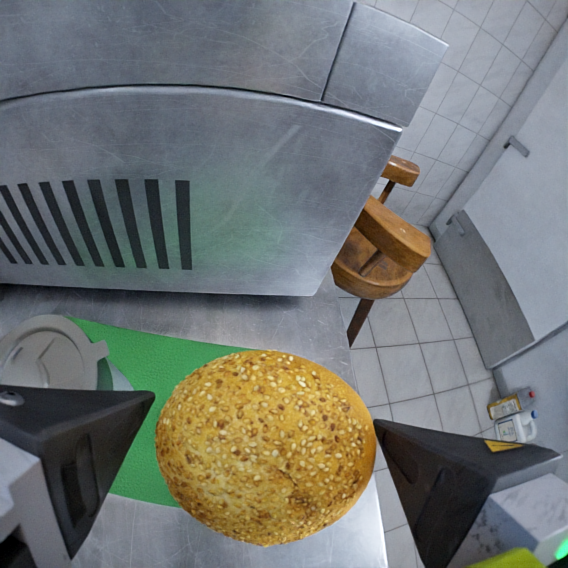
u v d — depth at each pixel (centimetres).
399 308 155.8
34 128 11.3
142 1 7.8
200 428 6.6
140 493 17.4
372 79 12.8
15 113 10.0
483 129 138.3
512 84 108.4
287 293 30.7
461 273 170.4
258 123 14.8
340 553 17.7
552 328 101.0
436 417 119.9
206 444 6.3
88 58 9.3
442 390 129.8
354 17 9.8
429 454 5.6
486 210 147.5
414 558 75.6
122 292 28.4
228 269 26.0
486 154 149.6
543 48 84.4
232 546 16.8
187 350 26.3
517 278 125.6
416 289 168.5
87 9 7.2
